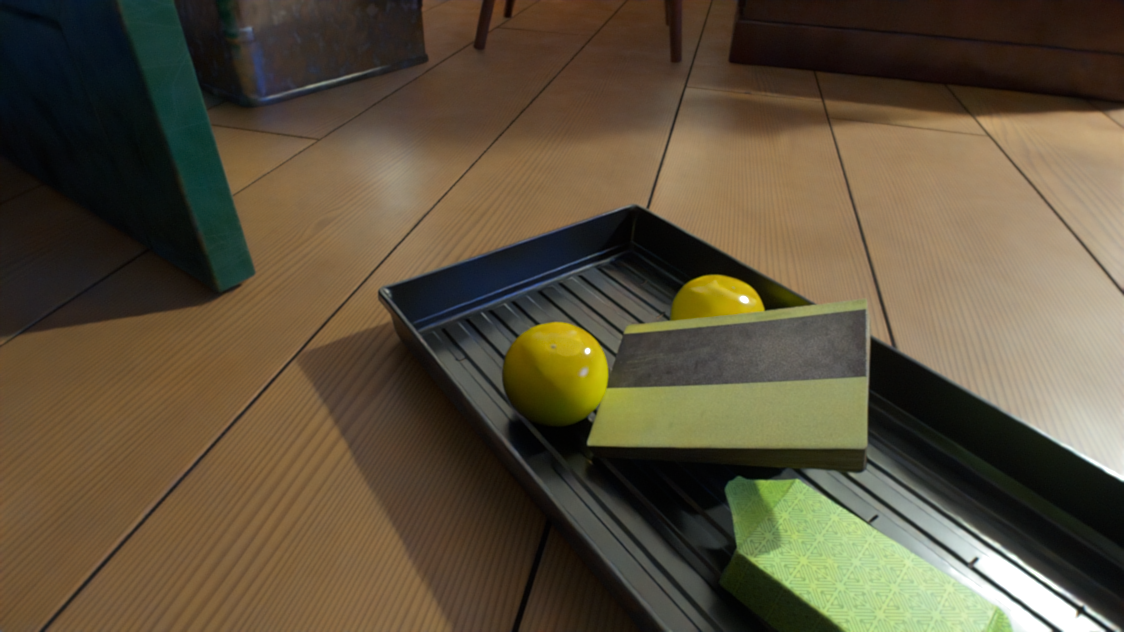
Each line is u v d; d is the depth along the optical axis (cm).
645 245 60.6
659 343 42.6
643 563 34.6
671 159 81.6
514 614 32.2
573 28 143.6
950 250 64.0
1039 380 47.9
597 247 59.6
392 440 41.6
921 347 50.9
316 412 43.6
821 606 28.8
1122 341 52.2
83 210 67.0
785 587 29.5
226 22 87.7
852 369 33.5
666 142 86.8
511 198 71.3
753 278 51.1
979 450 40.0
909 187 76.4
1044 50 106.0
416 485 38.7
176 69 43.5
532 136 87.3
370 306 53.9
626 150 83.9
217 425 42.3
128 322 51.3
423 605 32.5
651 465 40.1
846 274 59.7
